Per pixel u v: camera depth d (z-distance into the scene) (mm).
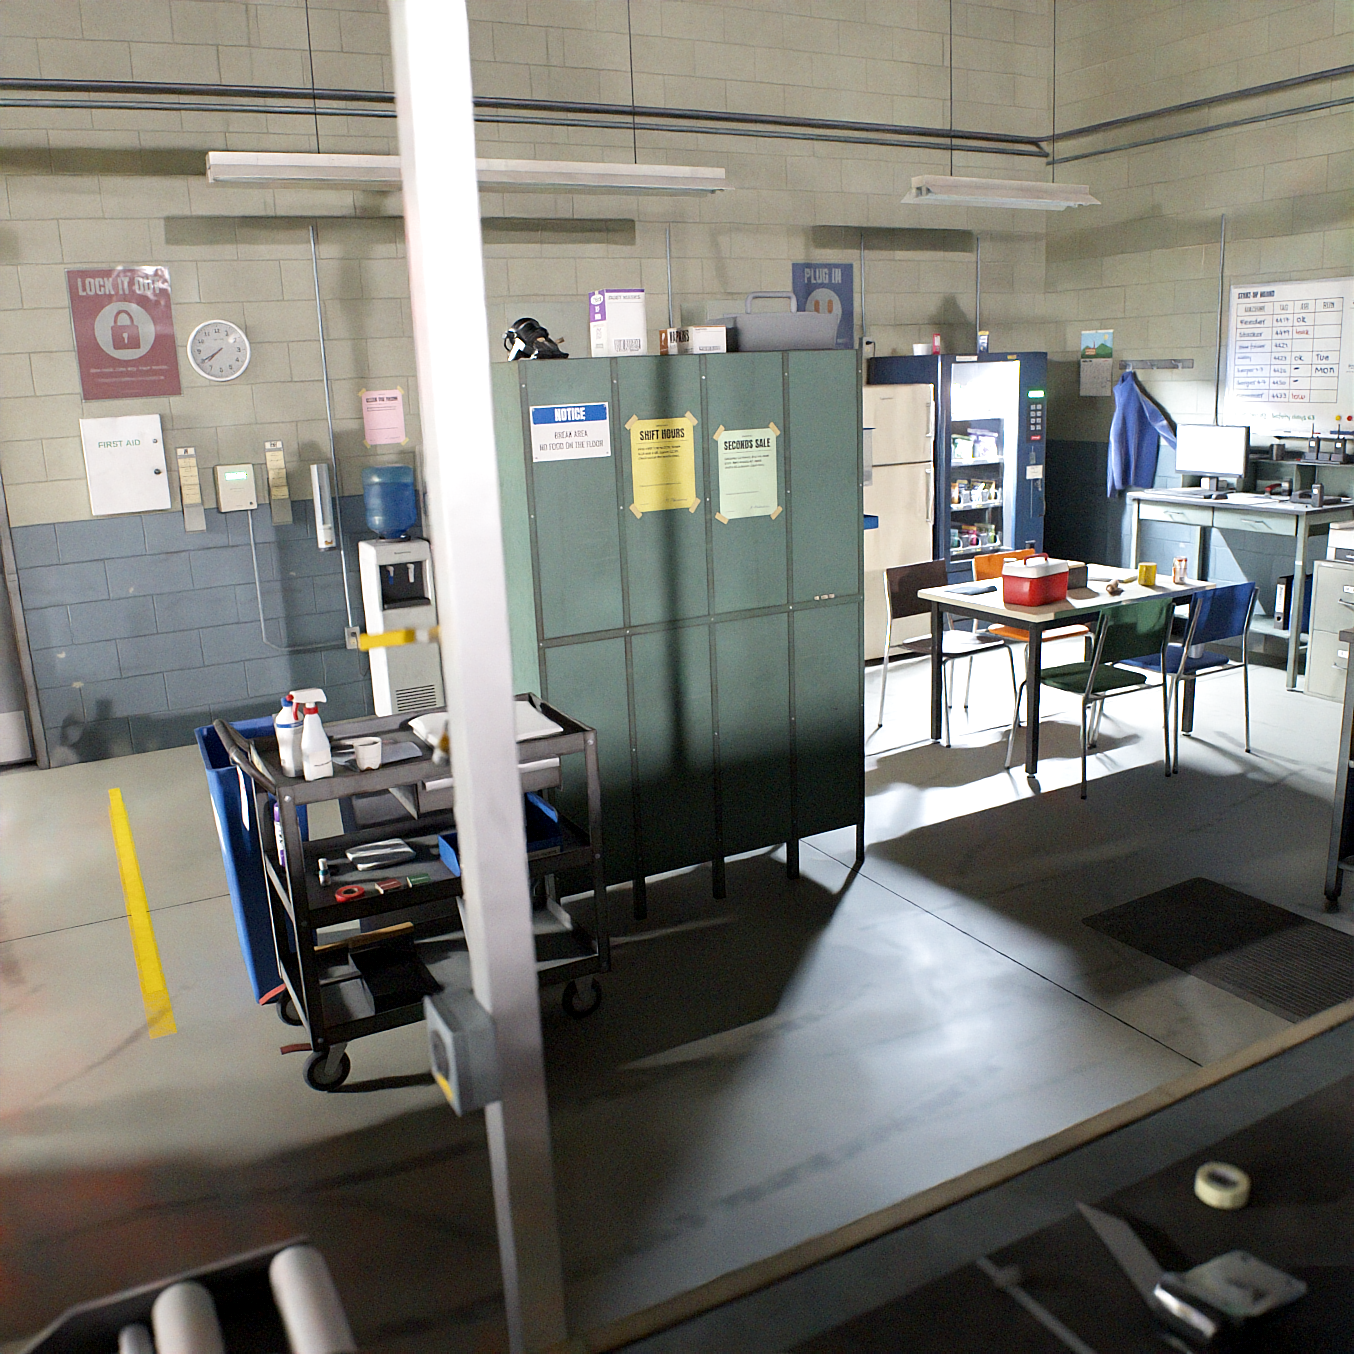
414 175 1171
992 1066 3099
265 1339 1082
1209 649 7364
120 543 5918
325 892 3150
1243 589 5195
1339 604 6043
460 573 1259
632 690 3852
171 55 5583
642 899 4028
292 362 6131
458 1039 1341
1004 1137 2807
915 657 7480
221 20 5651
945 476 7241
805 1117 2925
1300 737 5610
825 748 4260
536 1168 1449
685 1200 2643
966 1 7576
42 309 5551
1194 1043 3148
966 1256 1272
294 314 6088
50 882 4533
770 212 7227
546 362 3507
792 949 3790
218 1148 2881
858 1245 1306
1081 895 4069
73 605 5871
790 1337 1174
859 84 7335
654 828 3995
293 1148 2875
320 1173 2778
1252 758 5352
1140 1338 1139
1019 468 7502
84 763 6022
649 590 3812
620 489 3695
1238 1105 1504
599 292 3632
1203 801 4866
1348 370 6423
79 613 5892
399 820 3638
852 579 4171
